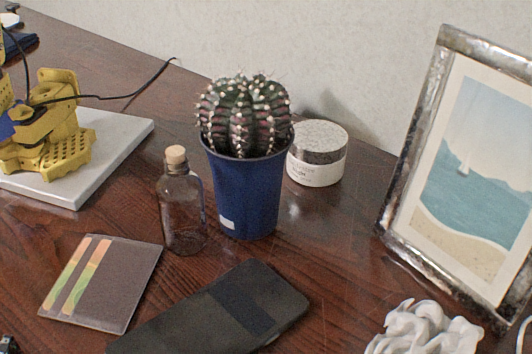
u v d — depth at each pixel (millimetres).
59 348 330
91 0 871
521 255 322
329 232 441
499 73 317
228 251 420
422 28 479
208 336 336
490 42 315
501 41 429
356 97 576
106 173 498
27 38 815
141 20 792
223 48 691
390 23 501
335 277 396
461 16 445
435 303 343
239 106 352
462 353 302
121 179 502
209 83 688
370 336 347
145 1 762
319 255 417
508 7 410
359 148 555
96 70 727
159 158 534
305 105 637
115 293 372
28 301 365
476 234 350
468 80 338
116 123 570
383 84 542
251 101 360
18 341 332
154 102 641
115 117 581
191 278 394
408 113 537
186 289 384
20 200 469
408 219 402
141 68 731
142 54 777
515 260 326
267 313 354
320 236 437
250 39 648
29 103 472
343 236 437
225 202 409
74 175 484
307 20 572
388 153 547
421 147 378
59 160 478
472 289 358
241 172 377
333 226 448
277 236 436
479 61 324
